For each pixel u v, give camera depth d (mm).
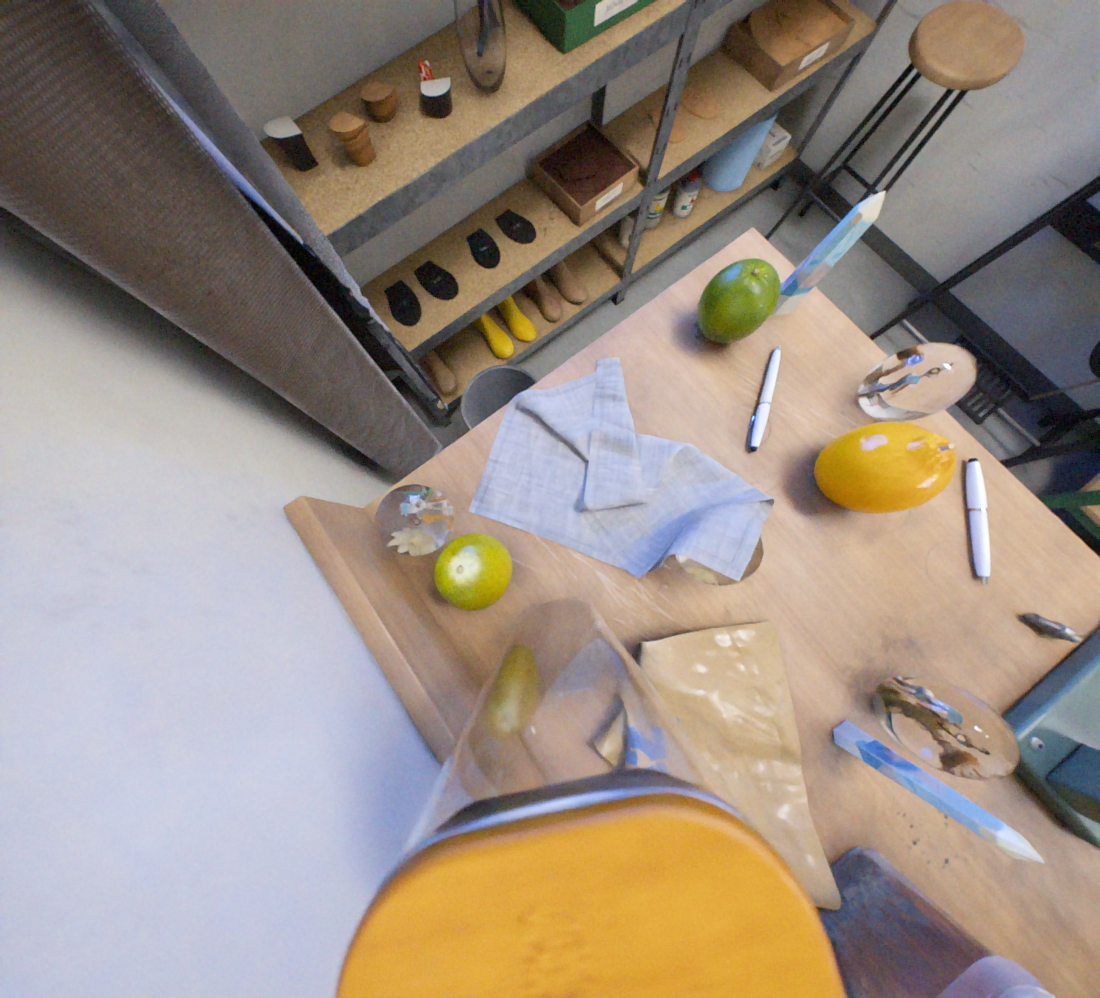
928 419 315
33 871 79
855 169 1239
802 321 335
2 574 106
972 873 258
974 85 793
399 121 572
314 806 140
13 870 77
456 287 879
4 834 79
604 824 56
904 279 1312
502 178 901
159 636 131
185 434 214
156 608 137
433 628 287
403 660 223
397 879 57
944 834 262
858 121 1161
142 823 98
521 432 327
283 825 126
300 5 500
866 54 1062
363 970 54
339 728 173
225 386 292
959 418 1217
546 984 53
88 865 86
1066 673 268
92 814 92
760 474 313
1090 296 1001
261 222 218
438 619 303
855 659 285
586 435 314
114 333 218
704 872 54
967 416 1217
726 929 53
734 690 271
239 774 125
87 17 137
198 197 187
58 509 130
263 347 241
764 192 1399
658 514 307
